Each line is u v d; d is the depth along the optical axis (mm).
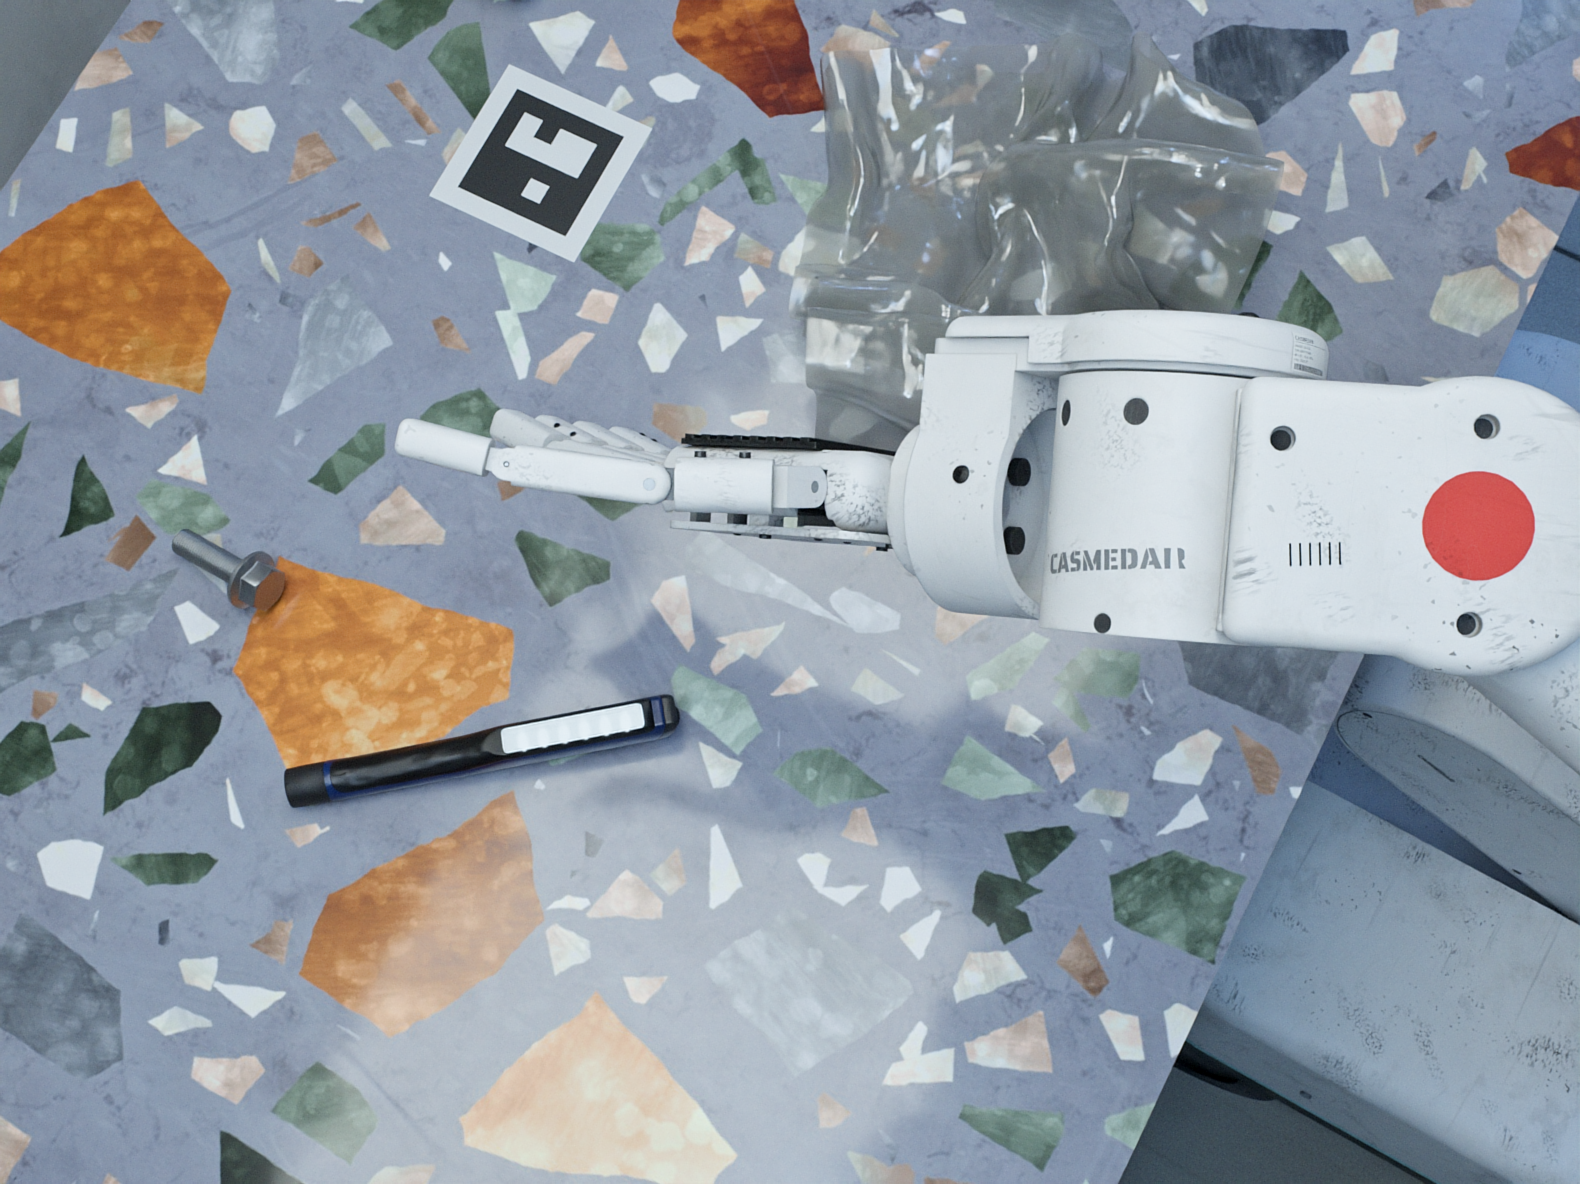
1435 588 595
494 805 914
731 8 1019
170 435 964
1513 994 1312
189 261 988
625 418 962
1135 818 908
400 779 903
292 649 935
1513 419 591
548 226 989
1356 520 597
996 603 677
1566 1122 1290
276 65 1015
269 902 905
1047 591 652
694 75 1010
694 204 991
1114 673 925
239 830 913
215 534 951
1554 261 1859
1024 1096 877
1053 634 931
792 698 925
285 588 943
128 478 959
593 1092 880
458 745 902
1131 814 908
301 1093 882
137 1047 889
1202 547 622
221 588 944
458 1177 872
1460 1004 1311
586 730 897
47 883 909
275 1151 876
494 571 943
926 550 676
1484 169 988
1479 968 1316
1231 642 625
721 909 900
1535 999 1311
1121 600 627
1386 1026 1308
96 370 974
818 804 912
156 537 951
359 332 976
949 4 1018
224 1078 885
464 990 893
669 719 897
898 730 920
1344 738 1267
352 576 944
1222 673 924
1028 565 719
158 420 966
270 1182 873
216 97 1011
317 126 1006
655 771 917
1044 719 920
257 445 962
